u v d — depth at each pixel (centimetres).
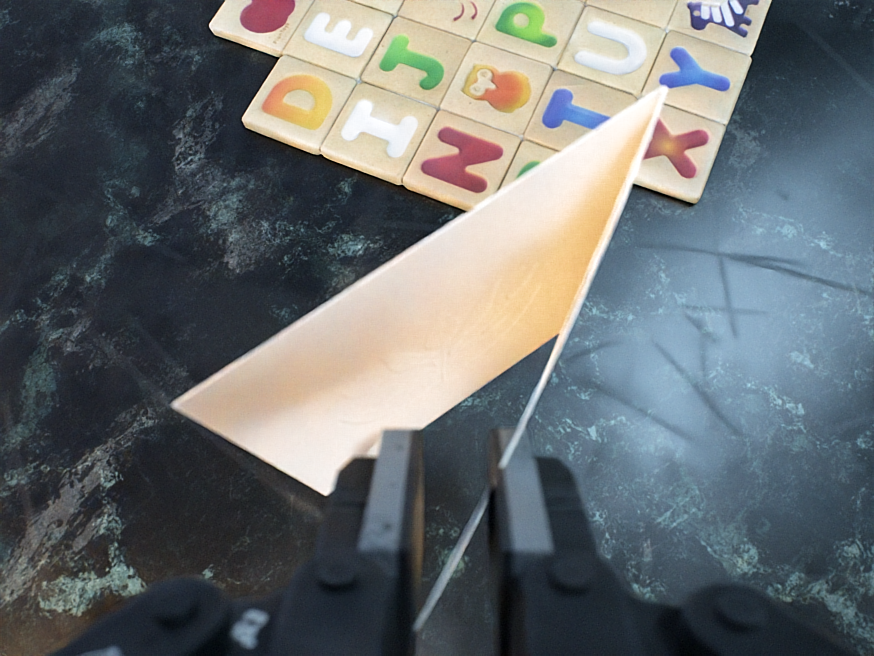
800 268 41.3
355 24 47.2
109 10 49.6
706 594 8.6
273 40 47.0
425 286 14.6
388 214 43.5
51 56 48.5
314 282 42.3
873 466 37.6
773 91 45.2
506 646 10.1
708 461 38.0
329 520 10.9
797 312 40.5
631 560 36.6
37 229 44.2
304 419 17.0
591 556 9.3
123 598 37.0
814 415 38.6
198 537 37.8
